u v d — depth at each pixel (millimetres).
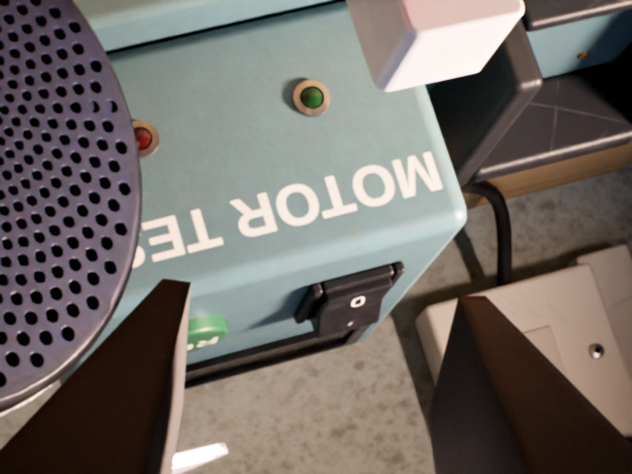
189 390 707
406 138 367
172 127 359
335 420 712
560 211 756
